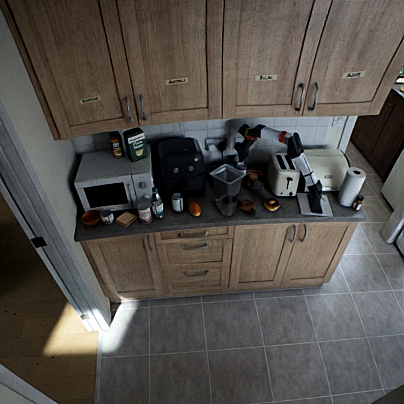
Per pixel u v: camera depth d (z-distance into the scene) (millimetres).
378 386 2020
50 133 1539
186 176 1767
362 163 3306
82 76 1273
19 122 1196
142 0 1024
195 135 1857
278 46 1148
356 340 2222
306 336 2306
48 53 1172
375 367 2092
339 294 2443
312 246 1992
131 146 1658
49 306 2789
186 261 2158
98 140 1882
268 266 2196
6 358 2580
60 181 1689
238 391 2180
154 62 1225
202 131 1830
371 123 3063
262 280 2345
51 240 1667
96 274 2299
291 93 1324
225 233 1916
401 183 2615
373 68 1206
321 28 1087
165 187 1838
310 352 2238
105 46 1160
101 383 2354
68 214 1808
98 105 1412
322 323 2339
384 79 1235
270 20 1072
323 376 2132
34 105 1334
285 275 2272
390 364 2081
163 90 1348
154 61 1221
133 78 1286
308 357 2221
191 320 2517
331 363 2169
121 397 2279
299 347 2271
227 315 2495
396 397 377
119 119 1481
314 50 1149
